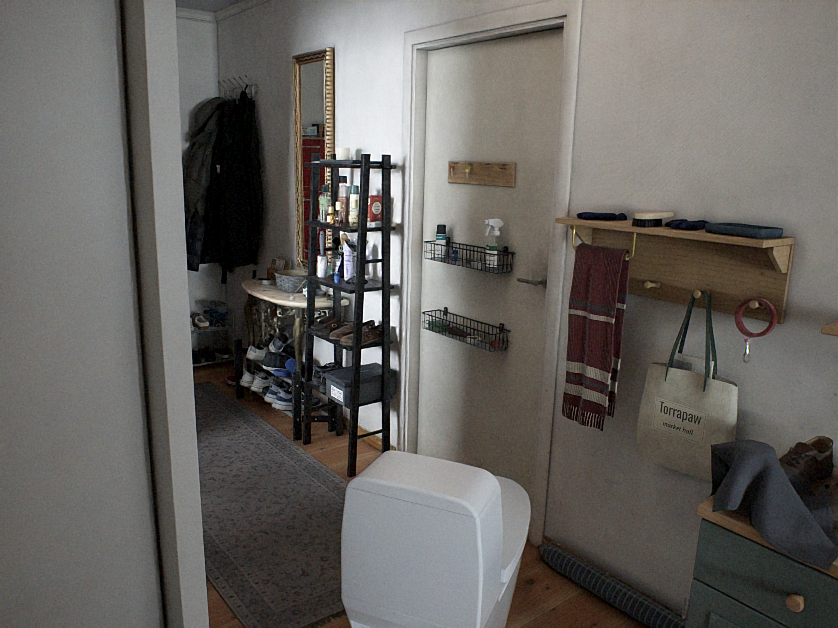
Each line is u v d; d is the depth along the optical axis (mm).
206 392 4194
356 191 3089
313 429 3681
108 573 438
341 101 3370
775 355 1790
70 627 428
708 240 1709
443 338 3039
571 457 2423
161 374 402
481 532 1451
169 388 401
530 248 2549
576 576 2343
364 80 3186
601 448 2307
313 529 2674
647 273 2060
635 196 2082
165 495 430
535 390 2616
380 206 3076
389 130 3073
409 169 2978
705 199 1898
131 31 373
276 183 4060
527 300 2594
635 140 2057
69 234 385
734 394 1821
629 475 2225
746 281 1813
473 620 1491
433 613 1530
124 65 391
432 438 3198
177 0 4117
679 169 1951
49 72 362
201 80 4527
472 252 2814
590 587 2295
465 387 2956
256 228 4200
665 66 1945
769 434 1828
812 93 1636
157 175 373
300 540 2594
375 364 3315
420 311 3155
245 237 4160
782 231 1689
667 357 2059
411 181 2988
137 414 430
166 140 372
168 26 361
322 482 3068
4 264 367
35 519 402
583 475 2387
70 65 368
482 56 2629
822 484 1580
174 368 401
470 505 1441
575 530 2448
